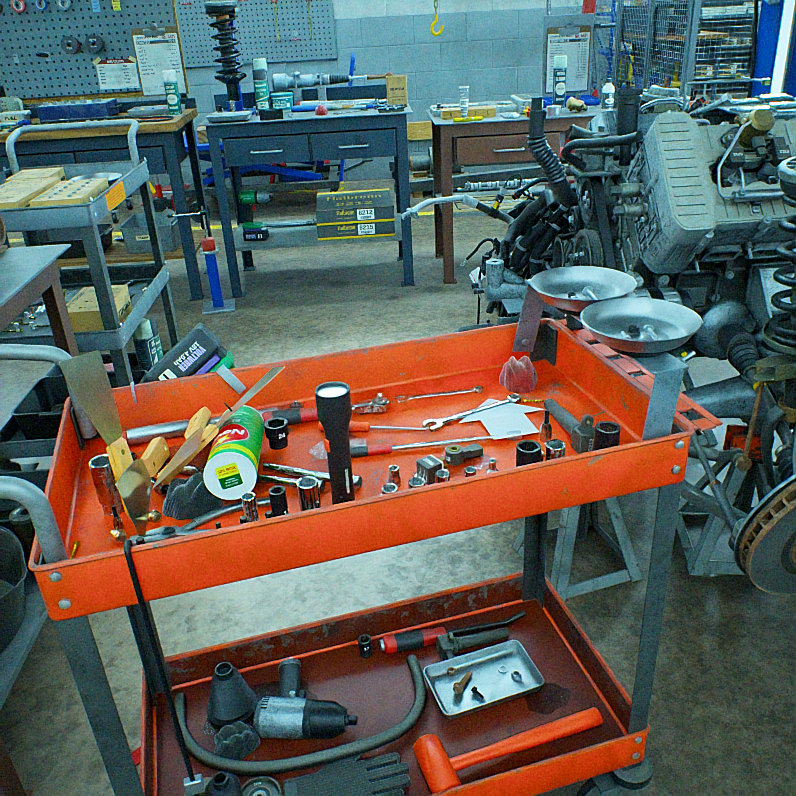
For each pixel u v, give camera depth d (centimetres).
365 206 382.1
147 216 250.3
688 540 199.0
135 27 379.3
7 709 165.1
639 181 168.6
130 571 82.1
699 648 170.6
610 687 134.6
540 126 161.3
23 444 219.3
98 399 95.9
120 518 96.8
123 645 180.4
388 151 363.6
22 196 198.5
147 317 375.2
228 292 402.1
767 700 157.2
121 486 92.5
